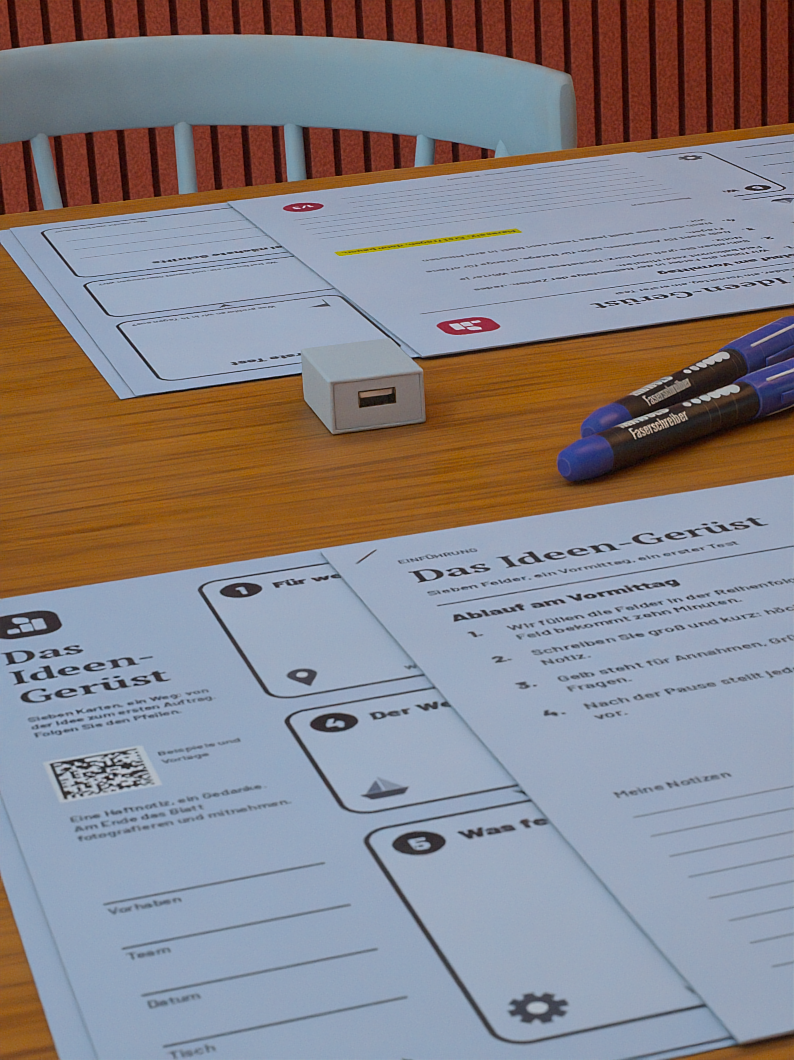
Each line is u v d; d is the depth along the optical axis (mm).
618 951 527
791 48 2418
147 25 2231
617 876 555
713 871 555
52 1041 507
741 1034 492
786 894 543
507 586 722
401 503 800
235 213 1196
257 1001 516
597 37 2357
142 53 1746
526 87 1618
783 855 560
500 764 614
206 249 1131
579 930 536
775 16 2396
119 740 640
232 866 572
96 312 1038
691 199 1166
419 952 531
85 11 2212
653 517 769
